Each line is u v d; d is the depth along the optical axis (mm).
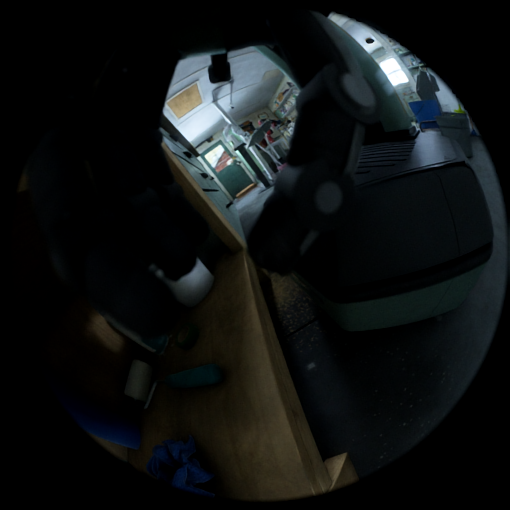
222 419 81
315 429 94
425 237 62
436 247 54
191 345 210
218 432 65
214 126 3018
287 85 1877
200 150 3637
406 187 66
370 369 135
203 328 238
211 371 124
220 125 3171
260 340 157
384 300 101
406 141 100
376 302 107
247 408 88
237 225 626
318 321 279
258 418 74
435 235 54
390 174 80
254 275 332
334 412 108
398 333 143
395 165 83
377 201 86
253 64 1001
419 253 67
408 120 84
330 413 110
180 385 123
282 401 84
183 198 55
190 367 171
